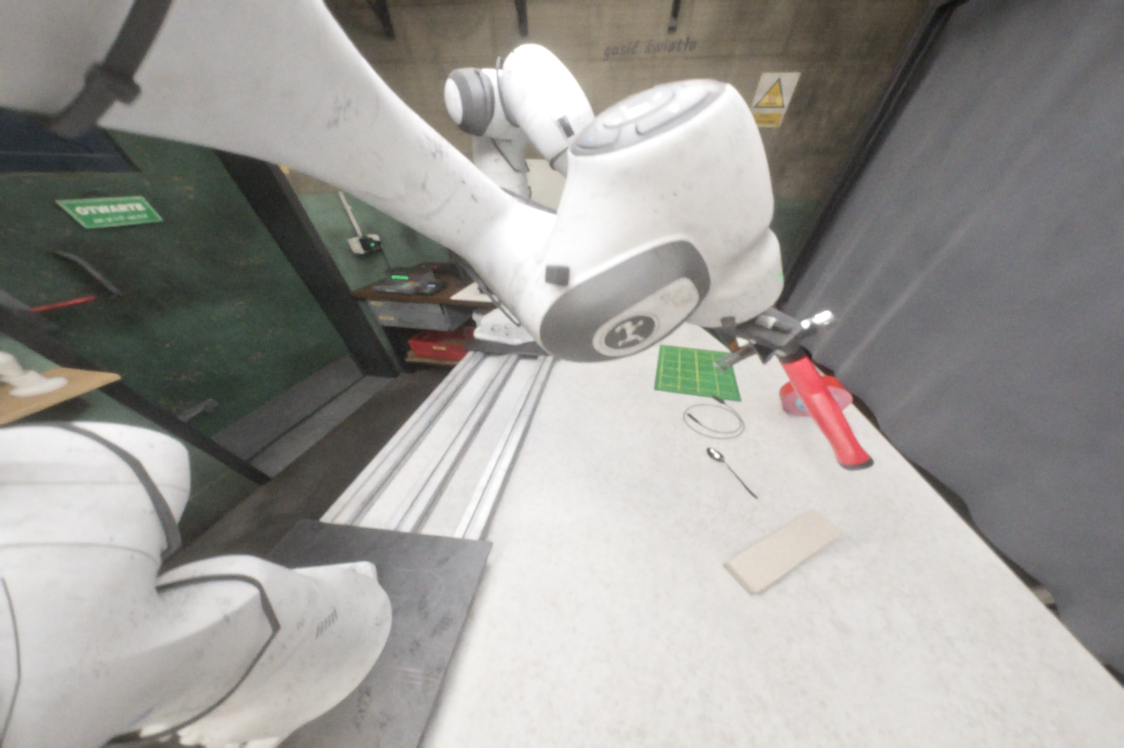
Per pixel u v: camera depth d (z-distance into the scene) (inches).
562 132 18.45
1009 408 20.16
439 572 16.61
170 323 46.27
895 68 29.75
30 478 6.04
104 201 38.53
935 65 28.39
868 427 29.04
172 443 9.03
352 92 5.23
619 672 14.57
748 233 6.71
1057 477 17.89
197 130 4.08
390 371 82.13
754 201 6.19
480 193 7.88
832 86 52.65
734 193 5.81
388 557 17.21
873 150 34.39
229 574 9.10
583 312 6.44
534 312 6.94
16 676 4.56
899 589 17.69
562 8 50.81
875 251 32.51
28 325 31.07
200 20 3.03
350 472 58.11
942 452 23.76
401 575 16.46
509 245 8.23
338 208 60.93
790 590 17.56
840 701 13.89
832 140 57.53
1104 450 16.45
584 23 51.64
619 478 23.76
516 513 21.21
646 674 14.53
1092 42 18.58
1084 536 16.51
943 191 25.82
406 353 82.67
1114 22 17.85
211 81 3.51
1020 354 19.90
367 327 72.23
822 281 40.38
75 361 34.11
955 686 14.36
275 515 50.75
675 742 12.81
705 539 19.92
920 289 26.79
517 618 16.25
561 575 18.01
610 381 34.69
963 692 14.19
